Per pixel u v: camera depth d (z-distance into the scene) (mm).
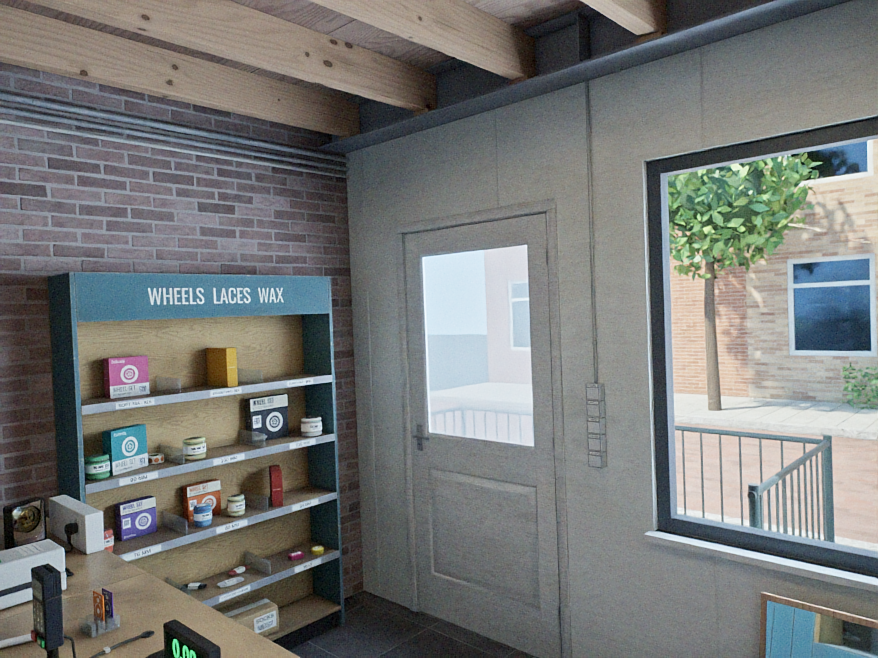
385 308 3824
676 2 2496
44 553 1852
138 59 2833
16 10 2503
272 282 3299
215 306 3071
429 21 2422
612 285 2838
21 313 2734
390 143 3735
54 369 2779
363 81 2978
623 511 2850
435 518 3634
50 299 2774
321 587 3713
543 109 3036
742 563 2522
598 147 2855
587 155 2868
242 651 1505
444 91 3304
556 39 2855
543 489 3130
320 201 3865
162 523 3134
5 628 1674
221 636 1580
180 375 3206
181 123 3249
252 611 3275
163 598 1810
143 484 3070
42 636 1402
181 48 2920
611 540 2896
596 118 2855
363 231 3926
